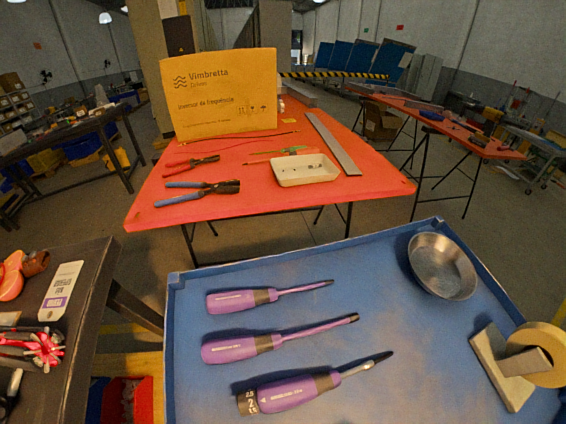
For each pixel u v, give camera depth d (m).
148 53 1.715
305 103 1.071
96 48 7.520
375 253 0.352
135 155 2.513
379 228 1.445
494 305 0.251
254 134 0.708
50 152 2.476
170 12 1.471
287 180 0.433
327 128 0.768
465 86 5.726
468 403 0.157
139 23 1.440
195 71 0.529
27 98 3.734
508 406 0.135
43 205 1.721
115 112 1.440
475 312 0.249
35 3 3.138
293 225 1.470
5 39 2.597
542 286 0.934
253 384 0.206
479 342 0.203
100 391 0.472
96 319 0.248
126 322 0.903
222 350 0.212
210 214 0.403
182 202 0.422
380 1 7.776
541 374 0.116
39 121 3.771
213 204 0.415
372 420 0.168
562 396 0.114
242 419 0.175
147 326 0.502
